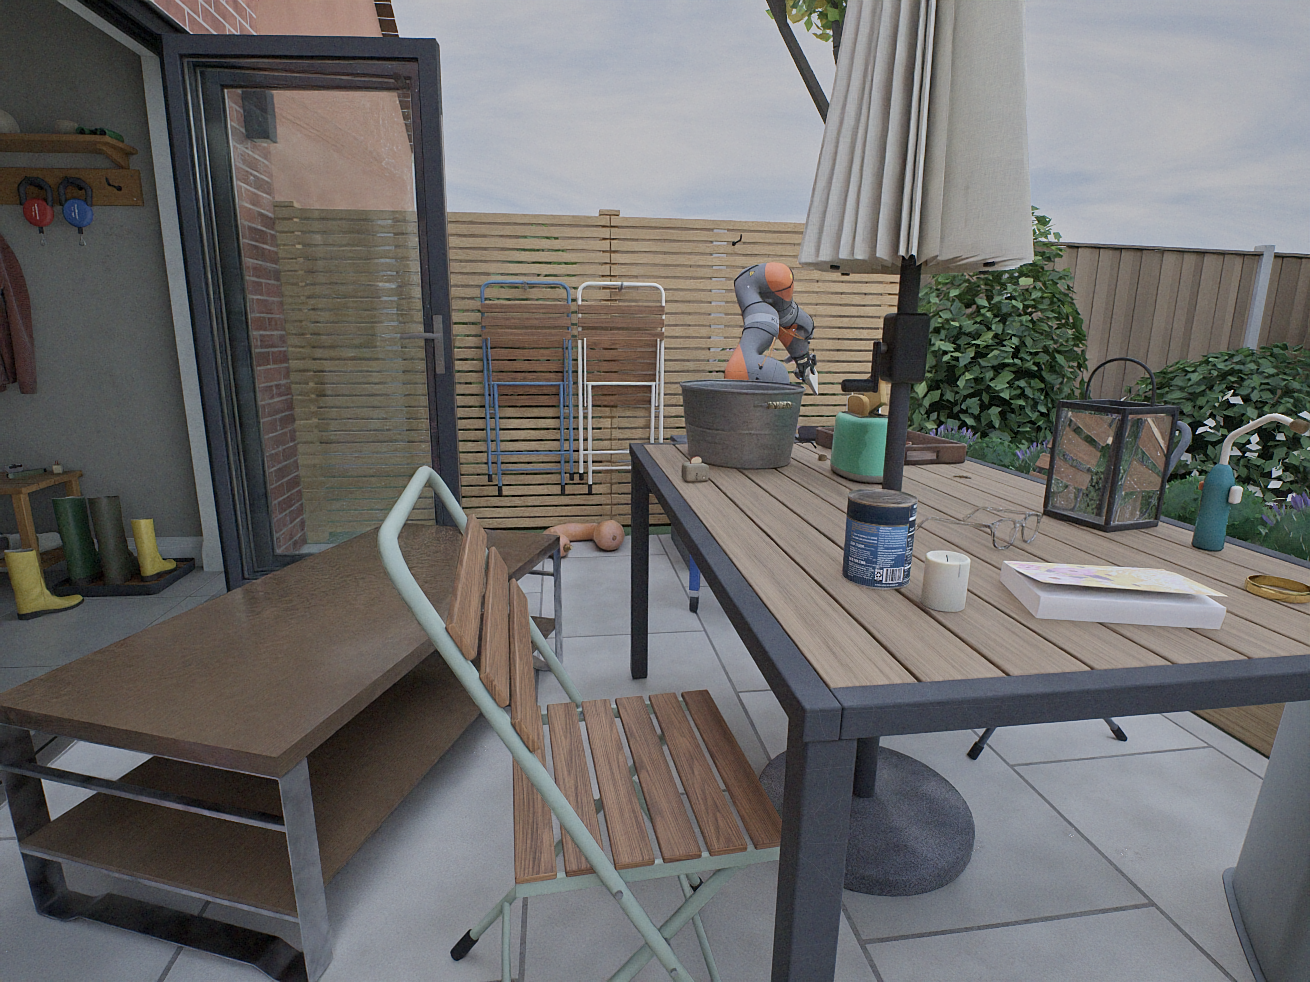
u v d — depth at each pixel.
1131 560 1.004
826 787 0.624
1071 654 0.707
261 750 1.023
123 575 2.813
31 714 1.115
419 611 0.656
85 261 2.811
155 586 2.786
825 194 1.216
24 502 2.655
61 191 2.685
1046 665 0.678
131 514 3.062
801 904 0.651
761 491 1.428
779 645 0.719
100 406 2.944
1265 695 0.664
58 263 2.799
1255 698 0.663
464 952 1.175
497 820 1.524
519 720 0.704
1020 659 0.690
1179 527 1.189
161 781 1.380
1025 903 1.304
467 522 1.030
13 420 2.909
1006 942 1.218
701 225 3.397
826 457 1.777
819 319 3.582
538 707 1.132
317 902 1.114
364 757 1.475
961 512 1.272
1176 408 1.138
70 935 1.201
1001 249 1.097
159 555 2.903
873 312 3.612
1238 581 0.917
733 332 3.539
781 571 0.946
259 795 1.346
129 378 2.935
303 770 1.066
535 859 0.802
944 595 0.805
